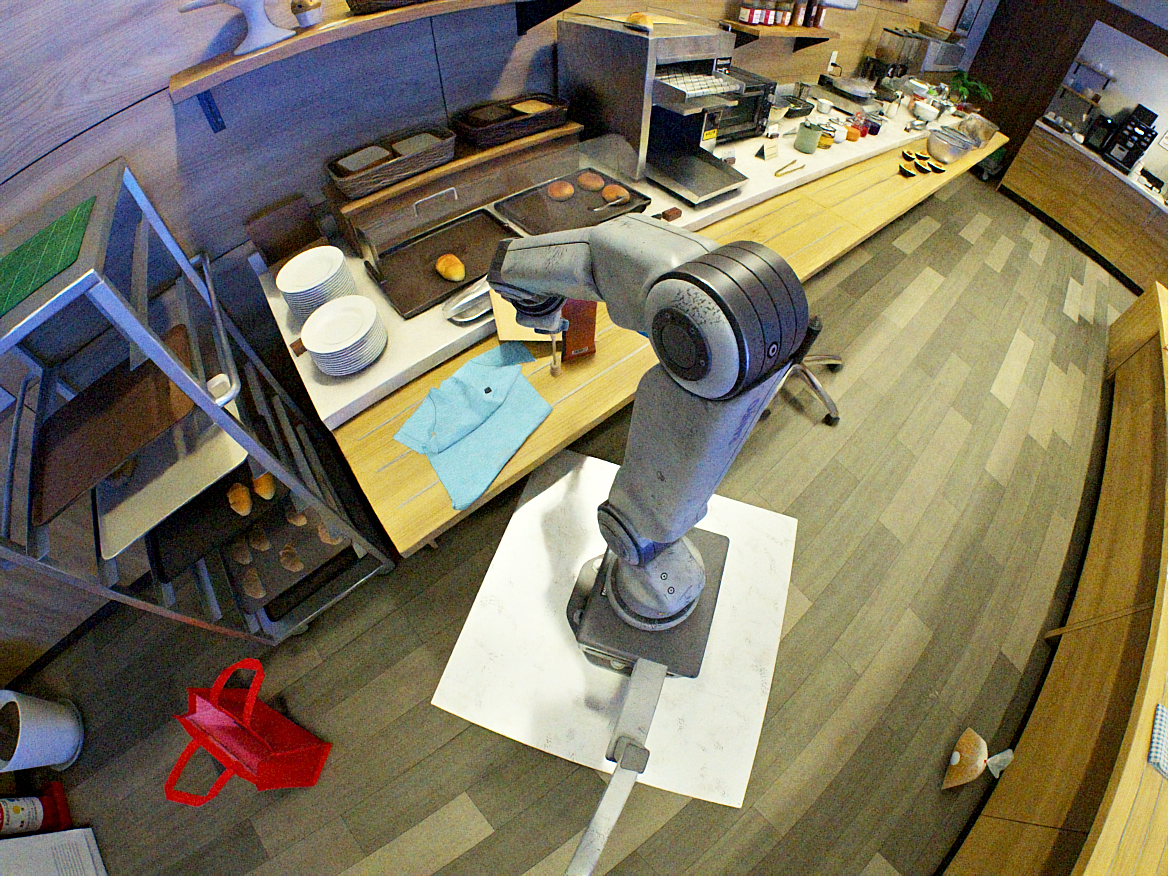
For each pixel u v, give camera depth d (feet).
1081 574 4.265
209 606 3.076
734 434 0.798
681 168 4.065
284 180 3.018
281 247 3.198
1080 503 5.207
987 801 3.033
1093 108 8.178
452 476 2.542
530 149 3.662
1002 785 3.032
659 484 1.090
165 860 2.808
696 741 2.099
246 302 3.493
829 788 3.585
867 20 5.911
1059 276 8.868
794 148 4.834
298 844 3.185
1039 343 7.205
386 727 3.929
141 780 3.227
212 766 3.476
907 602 4.595
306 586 4.143
